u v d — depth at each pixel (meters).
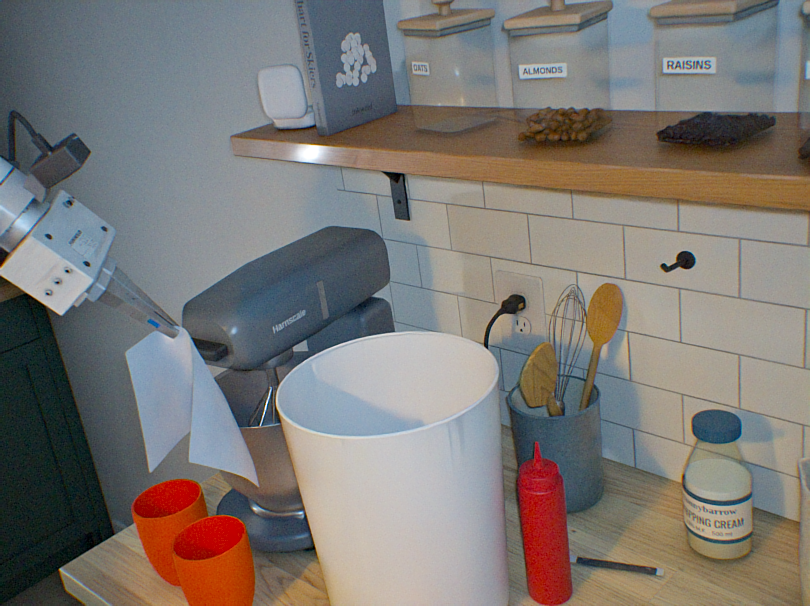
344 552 1.014
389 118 1.319
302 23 1.220
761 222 1.080
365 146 1.176
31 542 2.753
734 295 1.137
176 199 1.958
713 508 1.116
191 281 2.044
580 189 0.971
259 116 1.660
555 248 1.295
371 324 1.346
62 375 2.712
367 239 1.330
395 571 1.000
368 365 1.163
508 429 1.491
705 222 1.126
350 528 0.990
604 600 1.113
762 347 1.138
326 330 1.380
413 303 1.546
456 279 1.454
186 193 1.922
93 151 2.121
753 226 1.088
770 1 0.903
